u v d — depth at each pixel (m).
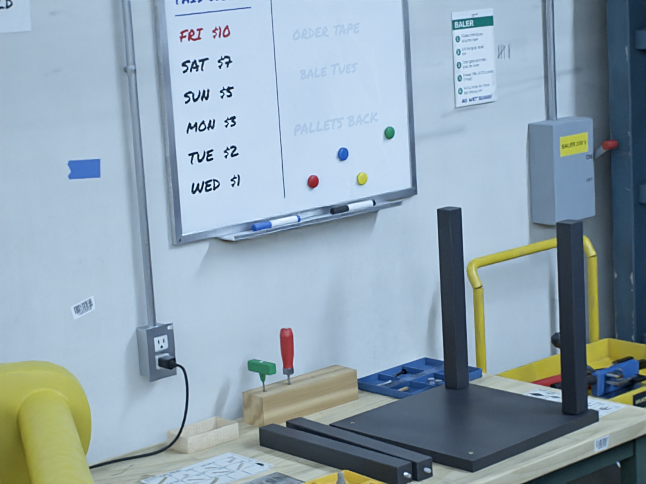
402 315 3.849
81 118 3.185
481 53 3.934
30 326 3.156
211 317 3.458
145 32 3.266
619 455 3.338
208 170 3.396
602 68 4.257
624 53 4.066
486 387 3.545
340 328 3.717
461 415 3.353
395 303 3.829
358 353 3.764
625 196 4.142
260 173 3.492
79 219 3.206
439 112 3.862
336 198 3.650
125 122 3.256
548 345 4.226
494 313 4.070
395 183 3.770
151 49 3.280
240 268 3.498
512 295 4.109
